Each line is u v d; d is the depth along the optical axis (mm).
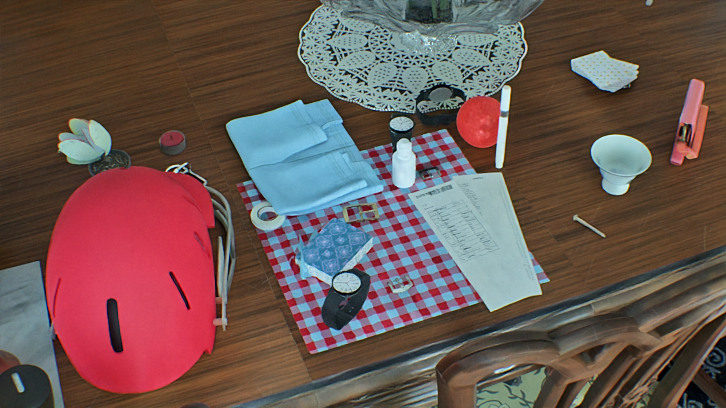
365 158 1501
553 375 1110
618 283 1330
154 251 1108
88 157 1385
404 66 1664
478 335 1280
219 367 1227
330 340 1259
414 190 1452
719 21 1781
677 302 1007
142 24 1756
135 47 1706
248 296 1310
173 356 1132
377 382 1242
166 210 1153
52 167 1486
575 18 1774
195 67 1663
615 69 1629
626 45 1717
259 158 1482
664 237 1389
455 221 1408
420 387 1339
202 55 1687
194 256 1151
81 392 1195
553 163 1497
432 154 1508
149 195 1157
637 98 1611
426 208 1426
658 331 1099
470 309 1297
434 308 1297
